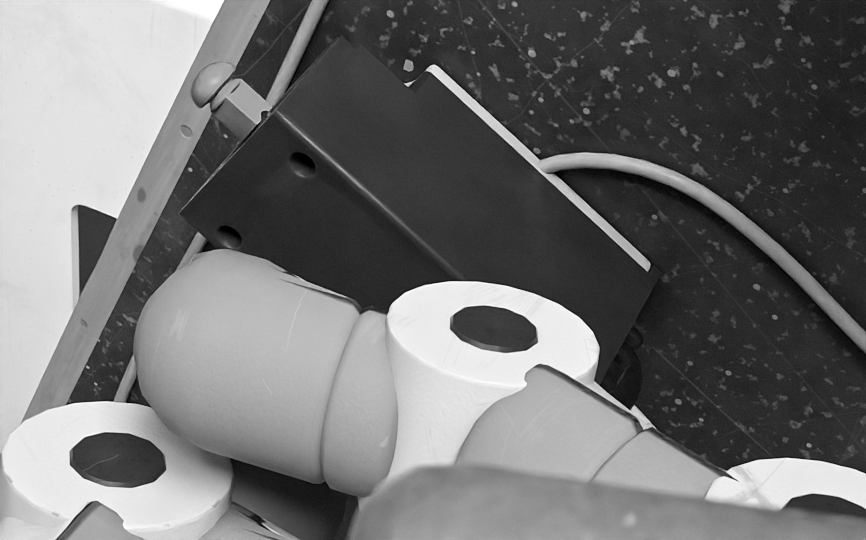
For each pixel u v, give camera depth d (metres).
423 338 0.191
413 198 0.284
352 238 0.286
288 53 0.310
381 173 0.283
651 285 0.304
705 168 0.291
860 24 0.265
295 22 0.308
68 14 0.696
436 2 0.294
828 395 0.308
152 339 0.198
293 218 0.289
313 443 0.194
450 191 0.289
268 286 0.197
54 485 0.209
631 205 0.302
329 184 0.282
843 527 0.054
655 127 0.291
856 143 0.277
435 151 0.291
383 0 0.298
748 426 0.320
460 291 0.201
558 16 0.286
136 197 0.351
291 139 0.279
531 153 0.303
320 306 0.196
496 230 0.290
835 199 0.285
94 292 0.371
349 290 0.293
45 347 0.821
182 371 0.196
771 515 0.054
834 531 0.054
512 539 0.052
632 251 0.305
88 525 0.202
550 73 0.293
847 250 0.289
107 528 0.203
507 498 0.053
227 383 0.194
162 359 0.197
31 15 0.704
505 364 0.189
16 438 0.216
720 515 0.054
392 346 0.191
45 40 0.709
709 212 0.296
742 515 0.054
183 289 0.198
